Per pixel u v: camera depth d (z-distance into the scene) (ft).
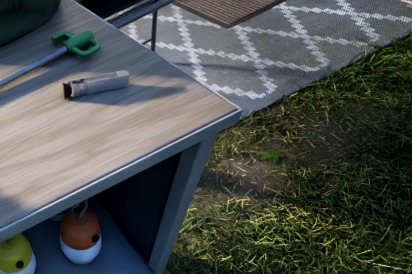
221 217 3.424
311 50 4.627
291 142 3.814
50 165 0.978
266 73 4.504
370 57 4.373
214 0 5.712
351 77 4.210
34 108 1.138
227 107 0.996
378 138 3.662
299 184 3.487
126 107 1.067
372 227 3.072
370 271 2.892
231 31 5.170
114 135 1.005
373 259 2.950
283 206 3.377
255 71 4.562
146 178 1.518
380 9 4.884
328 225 3.201
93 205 2.124
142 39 5.430
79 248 1.724
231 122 1.005
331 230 3.168
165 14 5.742
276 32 4.973
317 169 3.561
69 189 0.917
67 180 0.936
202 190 3.642
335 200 3.322
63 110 1.108
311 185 3.465
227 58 4.808
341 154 3.618
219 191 3.601
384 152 3.532
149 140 0.971
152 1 3.617
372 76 4.154
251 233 3.279
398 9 4.819
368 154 3.514
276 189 3.504
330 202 3.294
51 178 0.949
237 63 4.713
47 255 1.975
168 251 1.648
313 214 3.246
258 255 3.145
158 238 1.603
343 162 3.563
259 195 3.497
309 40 4.756
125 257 1.889
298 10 5.197
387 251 2.980
